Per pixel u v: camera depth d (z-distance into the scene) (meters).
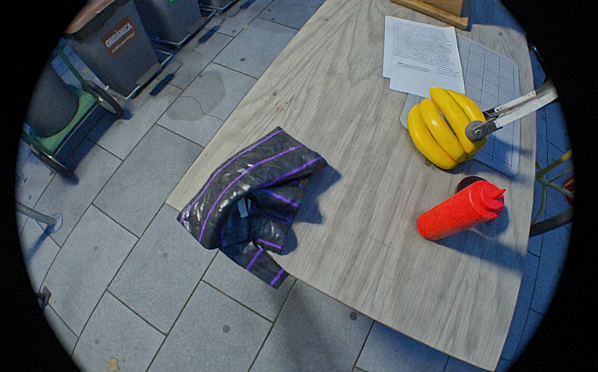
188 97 1.526
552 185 1.151
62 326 1.006
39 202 1.252
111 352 0.984
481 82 0.590
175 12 1.472
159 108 1.495
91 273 1.117
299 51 0.620
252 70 1.613
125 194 1.277
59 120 1.130
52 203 1.252
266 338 1.035
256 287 1.113
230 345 1.020
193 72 1.610
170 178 1.314
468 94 0.571
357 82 0.581
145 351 0.997
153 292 1.095
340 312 1.075
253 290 1.108
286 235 0.443
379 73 0.594
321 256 0.429
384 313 0.394
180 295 1.094
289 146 0.477
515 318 1.041
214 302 1.086
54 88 1.028
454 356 0.366
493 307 0.393
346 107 0.552
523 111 0.341
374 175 0.489
